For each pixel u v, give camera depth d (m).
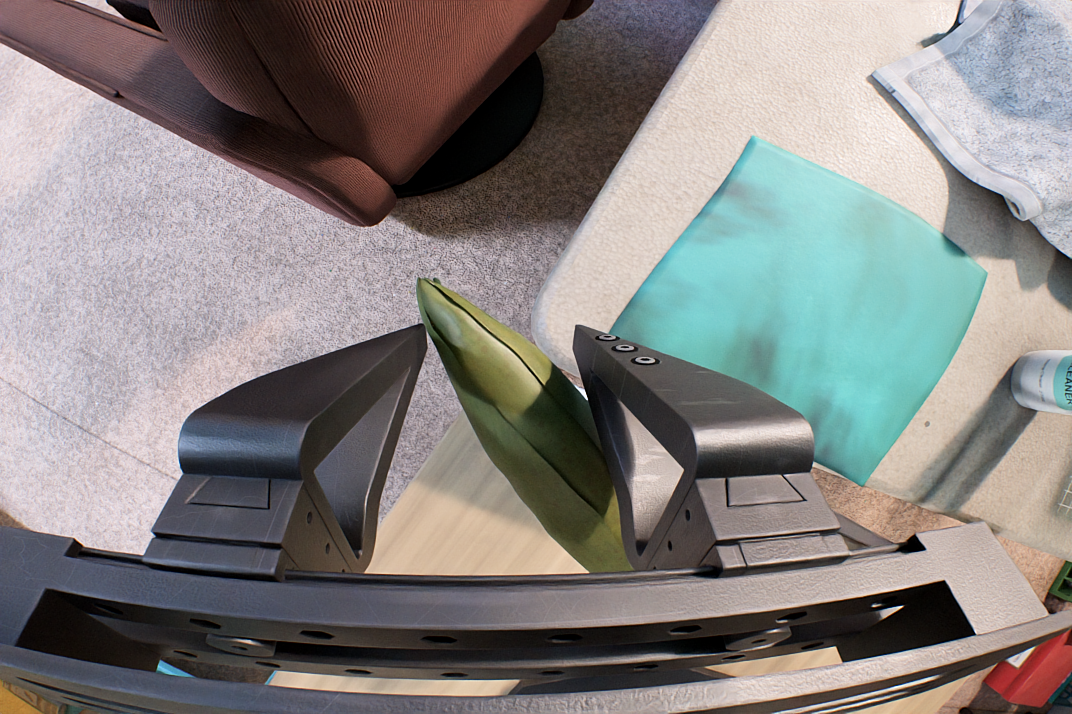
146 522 0.922
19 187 0.907
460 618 0.055
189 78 0.355
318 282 0.931
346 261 0.933
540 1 0.570
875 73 0.205
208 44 0.257
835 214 0.206
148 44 0.367
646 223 0.204
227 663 0.070
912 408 0.208
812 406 0.206
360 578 0.061
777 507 0.070
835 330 0.206
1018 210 0.196
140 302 0.920
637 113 0.946
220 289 0.926
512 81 0.911
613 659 0.071
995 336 0.210
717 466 0.074
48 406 0.914
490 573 0.284
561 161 0.943
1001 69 0.194
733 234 0.205
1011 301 0.210
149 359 0.922
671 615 0.056
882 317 0.207
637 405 0.098
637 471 0.109
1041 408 0.196
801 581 0.060
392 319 0.936
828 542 0.065
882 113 0.207
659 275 0.204
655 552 0.091
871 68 0.207
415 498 0.283
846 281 0.206
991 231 0.209
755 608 0.057
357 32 0.327
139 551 0.922
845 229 0.206
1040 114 0.187
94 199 0.915
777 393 0.206
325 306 0.932
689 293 0.204
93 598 0.051
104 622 0.066
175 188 0.921
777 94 0.206
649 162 0.204
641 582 0.063
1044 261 0.211
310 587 0.057
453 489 0.284
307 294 0.931
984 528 0.066
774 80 0.206
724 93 0.205
